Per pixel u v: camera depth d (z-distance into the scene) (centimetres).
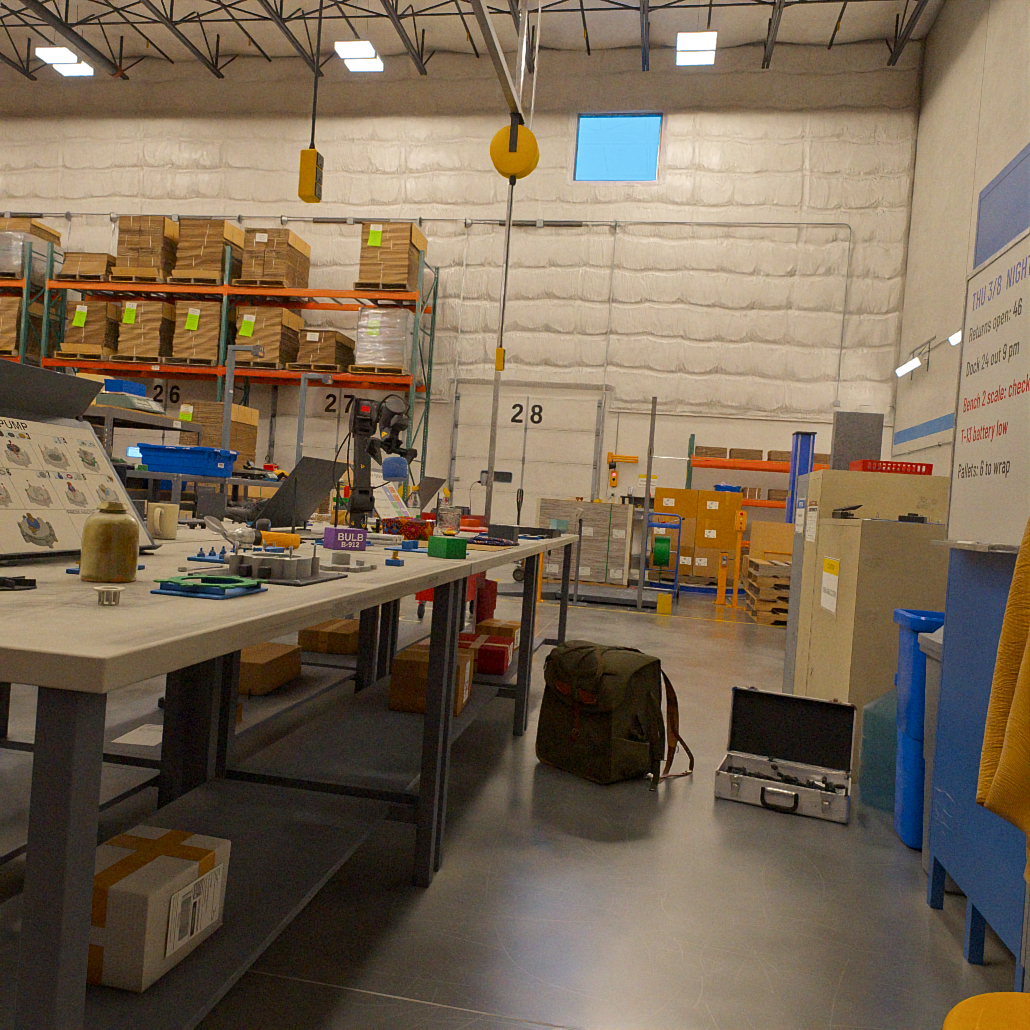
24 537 147.4
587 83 1551.7
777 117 1493.2
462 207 1597.5
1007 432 196.7
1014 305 198.4
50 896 79.7
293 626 116.3
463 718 316.4
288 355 1556.2
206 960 144.9
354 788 234.8
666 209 1527.2
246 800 219.0
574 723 322.1
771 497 1409.3
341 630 430.1
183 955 144.4
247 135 1674.4
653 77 1532.5
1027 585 149.7
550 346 1561.8
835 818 291.1
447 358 1600.2
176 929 141.6
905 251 1458.6
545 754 333.6
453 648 229.1
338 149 1638.7
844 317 1474.9
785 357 1487.2
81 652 77.9
